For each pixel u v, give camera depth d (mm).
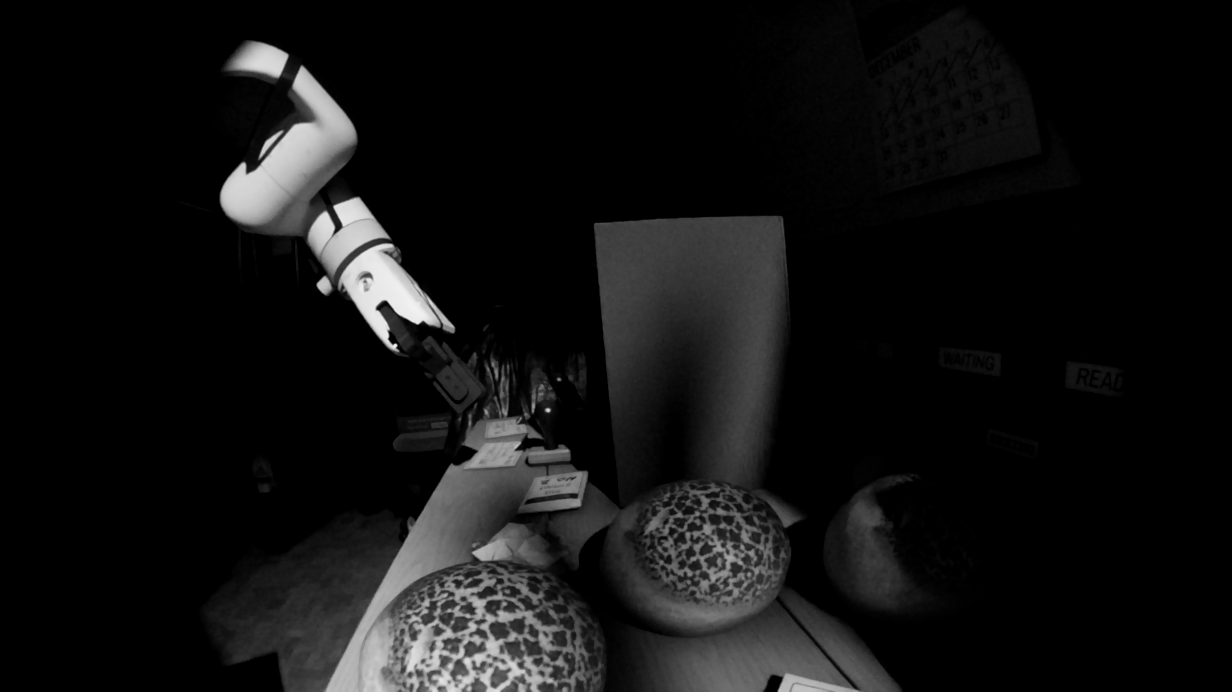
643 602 190
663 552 194
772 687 155
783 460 367
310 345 2234
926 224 469
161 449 972
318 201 325
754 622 201
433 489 853
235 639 889
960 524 159
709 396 353
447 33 1399
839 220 648
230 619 977
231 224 2001
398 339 322
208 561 1100
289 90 221
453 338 1754
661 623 188
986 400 278
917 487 189
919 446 359
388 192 3086
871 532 183
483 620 132
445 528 336
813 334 776
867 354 434
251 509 1916
